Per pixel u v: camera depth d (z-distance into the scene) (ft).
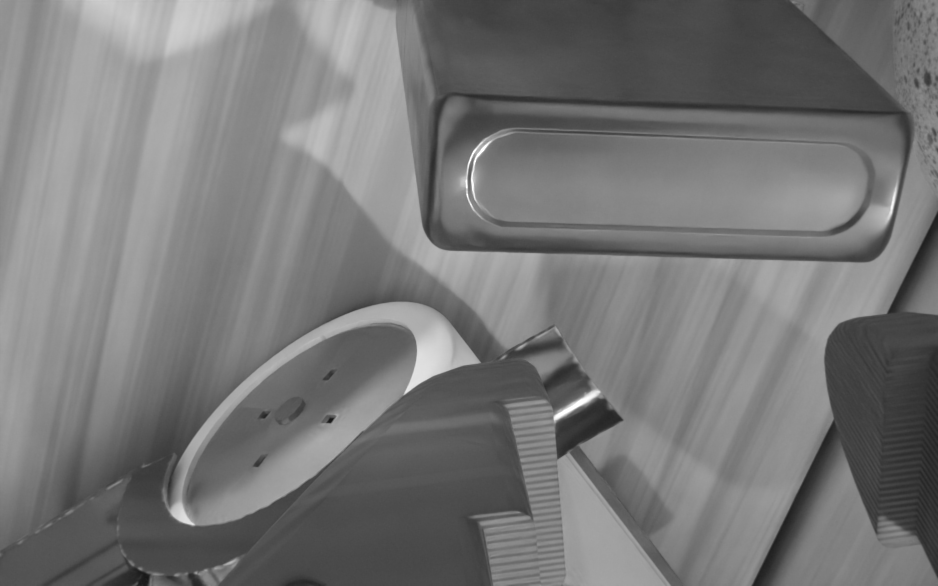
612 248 0.343
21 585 0.552
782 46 0.377
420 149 0.352
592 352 0.577
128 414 0.572
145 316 0.552
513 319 0.566
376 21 0.504
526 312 0.565
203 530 0.463
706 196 0.339
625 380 0.585
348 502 0.183
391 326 0.519
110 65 0.503
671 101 0.328
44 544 0.544
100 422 0.573
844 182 0.341
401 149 0.528
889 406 0.214
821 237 0.347
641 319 0.572
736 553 0.634
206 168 0.525
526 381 0.214
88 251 0.537
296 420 0.494
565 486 0.491
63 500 0.590
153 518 0.491
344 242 0.544
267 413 0.521
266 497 0.469
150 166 0.522
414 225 0.543
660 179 0.336
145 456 0.583
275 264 0.546
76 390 0.565
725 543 0.631
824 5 0.515
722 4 0.411
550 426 0.210
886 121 0.334
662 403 0.592
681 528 0.624
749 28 0.390
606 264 0.558
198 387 0.569
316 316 0.558
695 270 0.563
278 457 0.485
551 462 0.214
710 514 0.622
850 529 0.633
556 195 0.336
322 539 0.175
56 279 0.541
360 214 0.539
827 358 0.242
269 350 0.564
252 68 0.508
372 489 0.185
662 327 0.574
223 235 0.538
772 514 0.626
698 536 0.627
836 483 0.622
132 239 0.536
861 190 0.342
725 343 0.580
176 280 0.546
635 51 0.362
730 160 0.335
